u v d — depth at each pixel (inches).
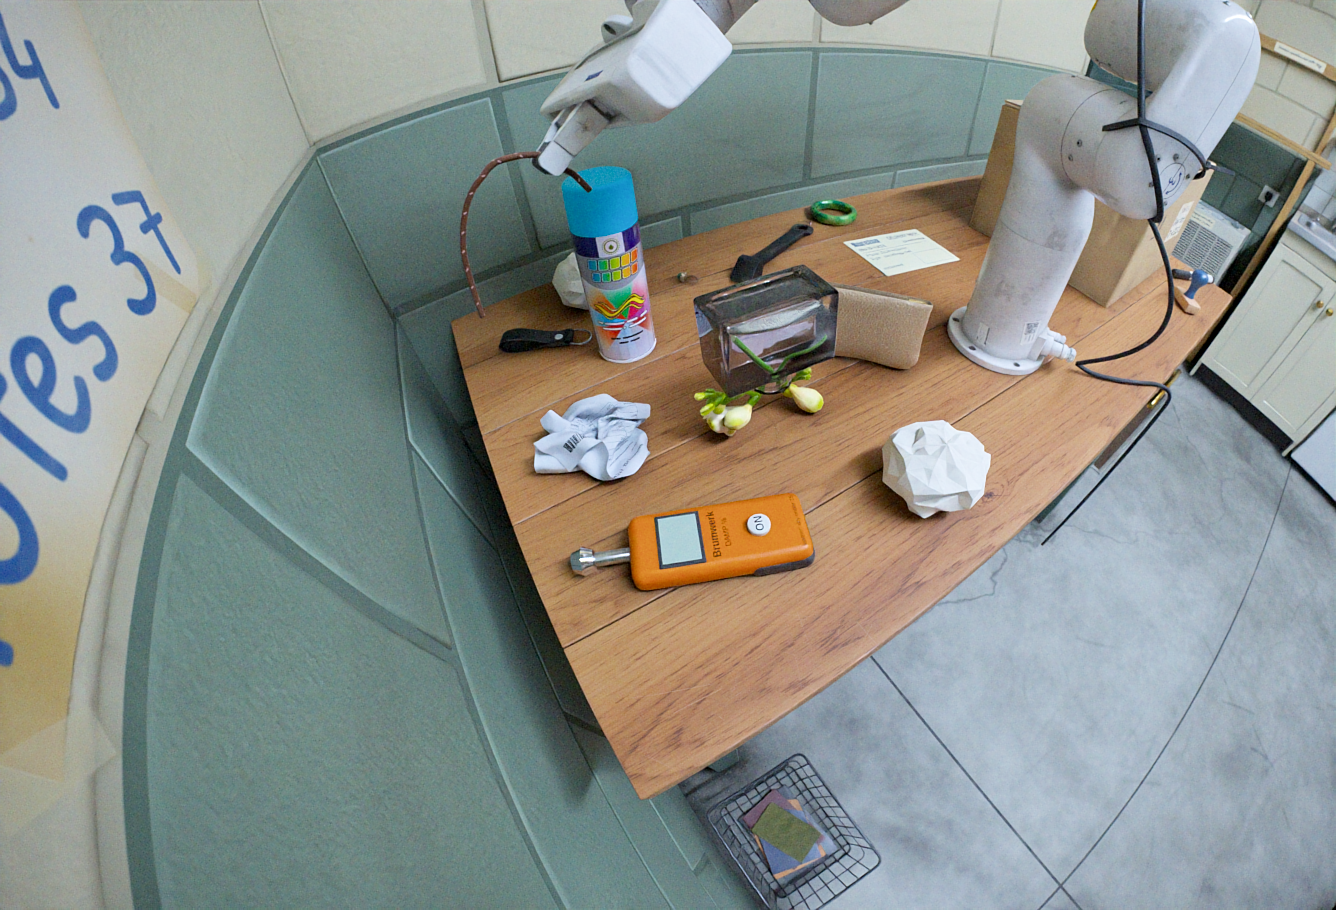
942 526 15.30
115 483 2.68
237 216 6.65
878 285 24.28
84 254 2.46
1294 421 57.64
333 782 4.14
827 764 38.10
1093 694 40.60
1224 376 67.40
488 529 22.14
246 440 5.54
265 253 7.76
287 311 8.38
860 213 30.11
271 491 5.83
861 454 17.16
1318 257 45.19
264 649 4.22
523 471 16.43
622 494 15.93
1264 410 62.21
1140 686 40.51
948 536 15.07
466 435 27.81
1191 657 41.77
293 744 3.86
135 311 3.39
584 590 13.74
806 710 41.27
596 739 20.16
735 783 37.03
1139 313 24.56
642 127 21.33
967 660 43.90
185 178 4.76
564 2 15.04
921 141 31.84
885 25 23.24
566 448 15.65
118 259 3.07
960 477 13.86
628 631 13.01
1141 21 8.55
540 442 15.55
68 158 2.03
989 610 47.21
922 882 31.04
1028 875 30.35
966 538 15.01
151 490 3.25
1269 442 63.58
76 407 2.29
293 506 6.36
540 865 7.87
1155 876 27.97
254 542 4.93
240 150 6.98
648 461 16.83
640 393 18.92
